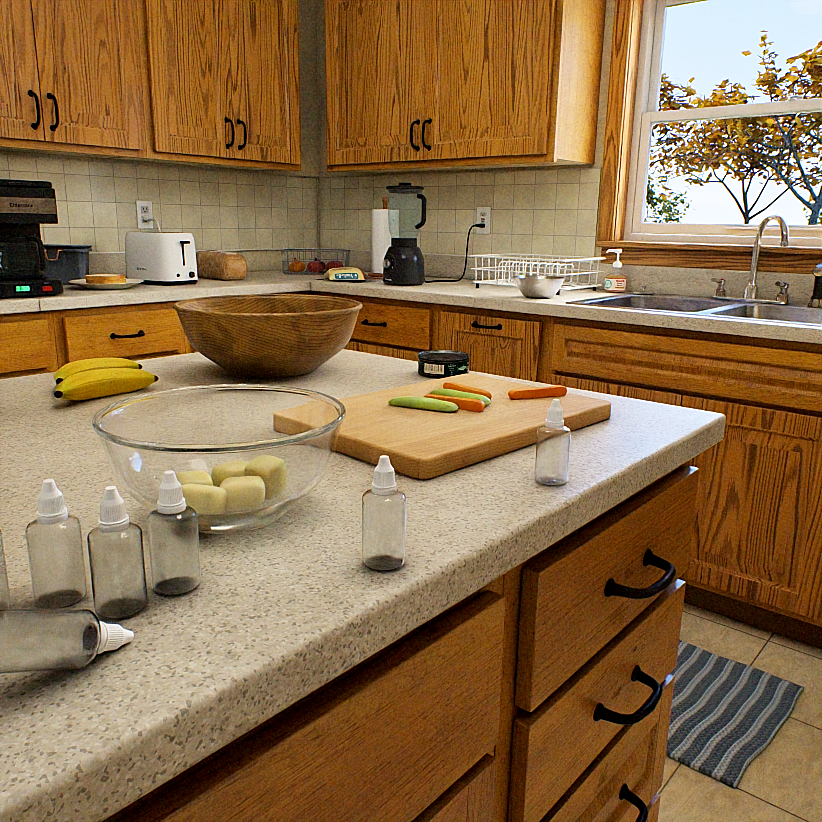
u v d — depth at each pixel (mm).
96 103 2559
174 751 375
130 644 432
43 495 458
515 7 2566
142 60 2676
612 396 1080
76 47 2478
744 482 2057
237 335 1074
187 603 479
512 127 2659
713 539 2144
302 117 3647
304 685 441
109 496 448
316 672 447
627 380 2227
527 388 968
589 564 752
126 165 3002
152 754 364
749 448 2031
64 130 2493
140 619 459
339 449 792
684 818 1488
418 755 568
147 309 2540
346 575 521
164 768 372
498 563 592
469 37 2705
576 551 723
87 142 2558
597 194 2826
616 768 925
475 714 625
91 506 637
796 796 1551
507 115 2662
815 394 1901
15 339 2208
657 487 896
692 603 2321
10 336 2196
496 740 663
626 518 807
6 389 1060
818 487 1934
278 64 3101
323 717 474
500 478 724
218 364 1161
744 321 1971
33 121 2415
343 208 3706
